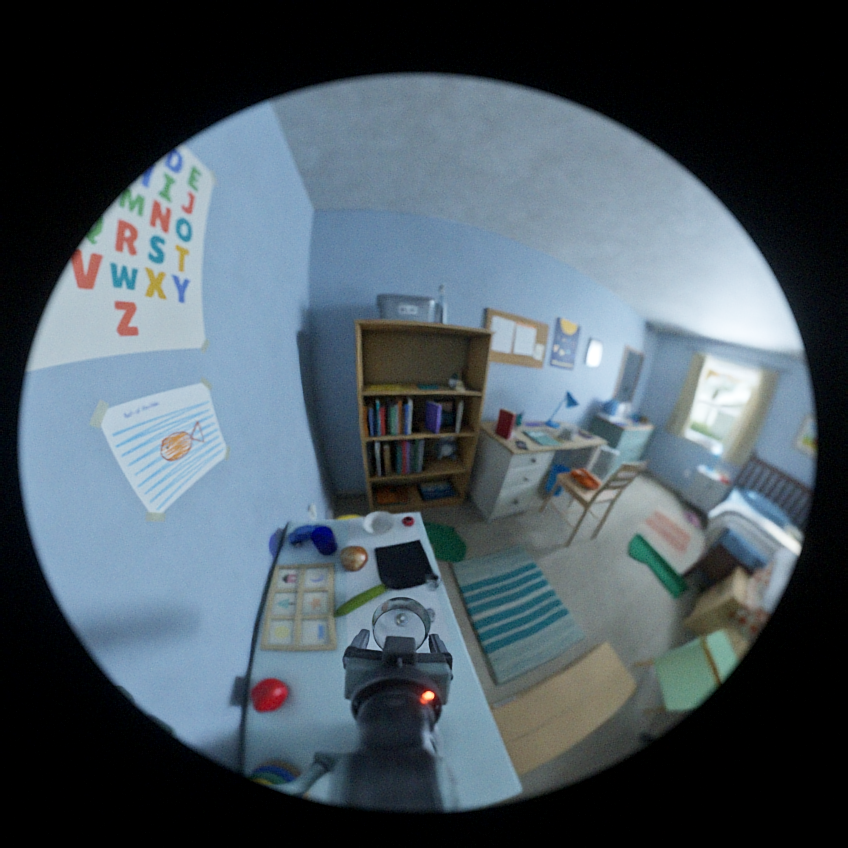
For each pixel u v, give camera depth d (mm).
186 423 273
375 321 879
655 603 581
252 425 547
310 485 1102
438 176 448
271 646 279
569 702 268
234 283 336
